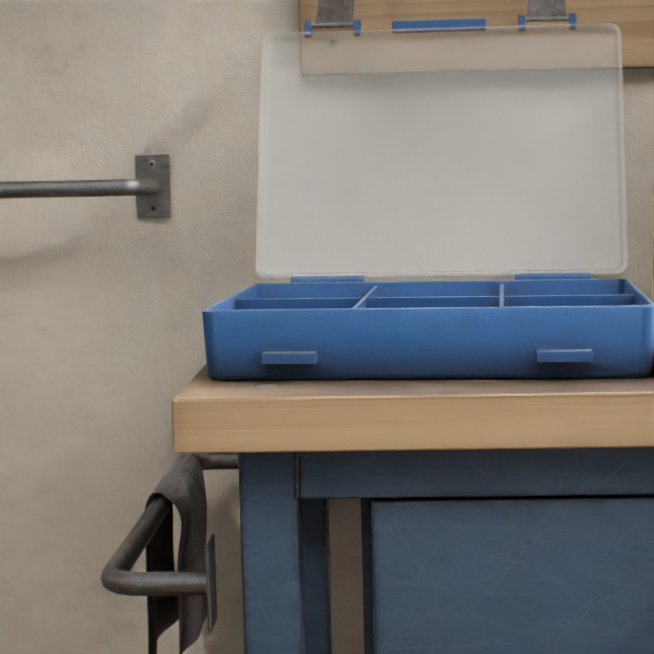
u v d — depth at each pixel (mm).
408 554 969
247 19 1367
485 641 974
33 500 1424
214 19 1368
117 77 1377
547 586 969
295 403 929
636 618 969
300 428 931
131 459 1416
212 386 982
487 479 960
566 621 971
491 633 973
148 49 1373
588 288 1182
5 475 1422
